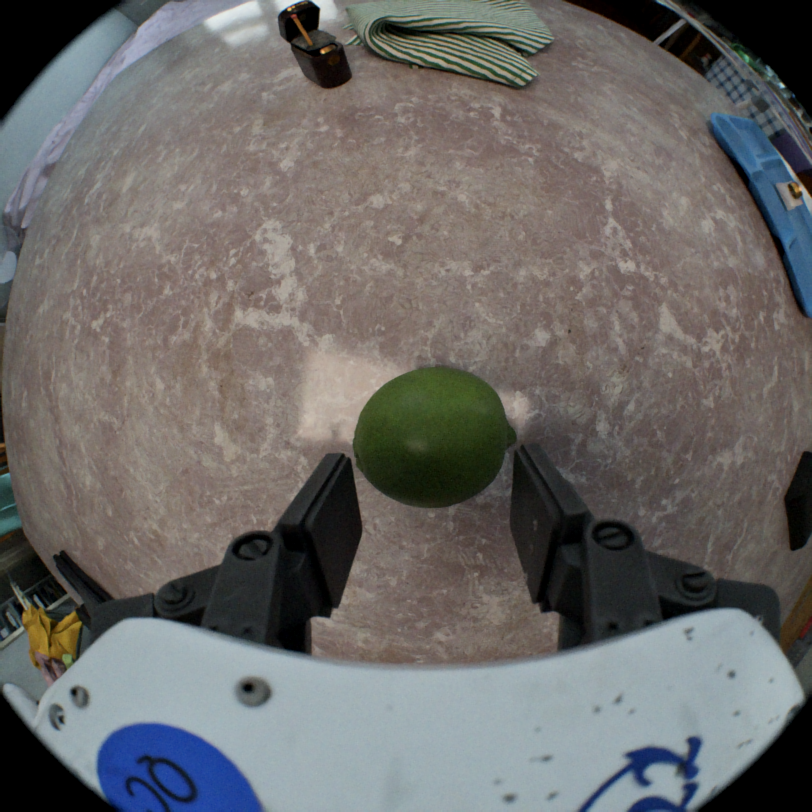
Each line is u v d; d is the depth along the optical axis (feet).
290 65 0.485
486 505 0.591
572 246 0.520
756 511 0.539
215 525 0.645
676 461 0.551
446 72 0.474
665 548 0.576
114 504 0.681
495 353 0.557
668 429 0.545
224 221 0.559
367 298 0.561
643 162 0.466
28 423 0.719
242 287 0.574
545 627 0.620
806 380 0.460
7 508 1.520
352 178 0.533
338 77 0.460
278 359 0.586
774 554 0.543
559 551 0.190
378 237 0.546
